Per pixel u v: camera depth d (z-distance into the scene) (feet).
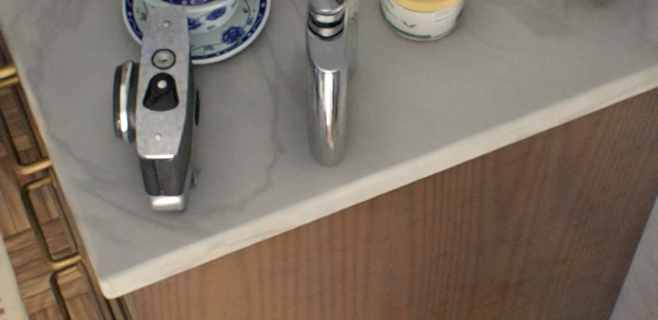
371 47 3.602
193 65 3.572
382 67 3.573
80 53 3.589
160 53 3.268
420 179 3.613
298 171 3.425
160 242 3.329
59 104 3.514
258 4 3.627
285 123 3.491
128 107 3.232
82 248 4.859
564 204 4.103
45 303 6.398
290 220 3.399
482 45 3.607
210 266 3.518
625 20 3.648
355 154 3.449
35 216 4.981
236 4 3.553
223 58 3.538
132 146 3.456
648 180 4.219
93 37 3.613
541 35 3.623
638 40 3.618
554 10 3.662
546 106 3.519
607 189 4.146
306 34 3.158
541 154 3.785
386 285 4.037
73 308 6.387
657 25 3.641
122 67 3.272
